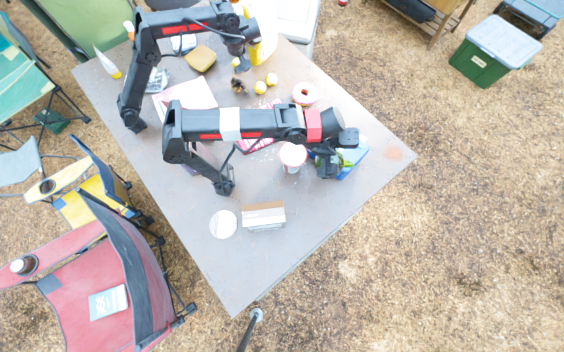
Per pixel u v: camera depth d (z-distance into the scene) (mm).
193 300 1623
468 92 2175
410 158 900
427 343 1520
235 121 471
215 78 1043
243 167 897
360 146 817
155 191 869
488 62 2014
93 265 1353
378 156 904
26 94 1798
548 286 1622
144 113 986
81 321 1286
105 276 1356
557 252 1696
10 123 2124
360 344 1523
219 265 779
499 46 1964
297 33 1551
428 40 2399
